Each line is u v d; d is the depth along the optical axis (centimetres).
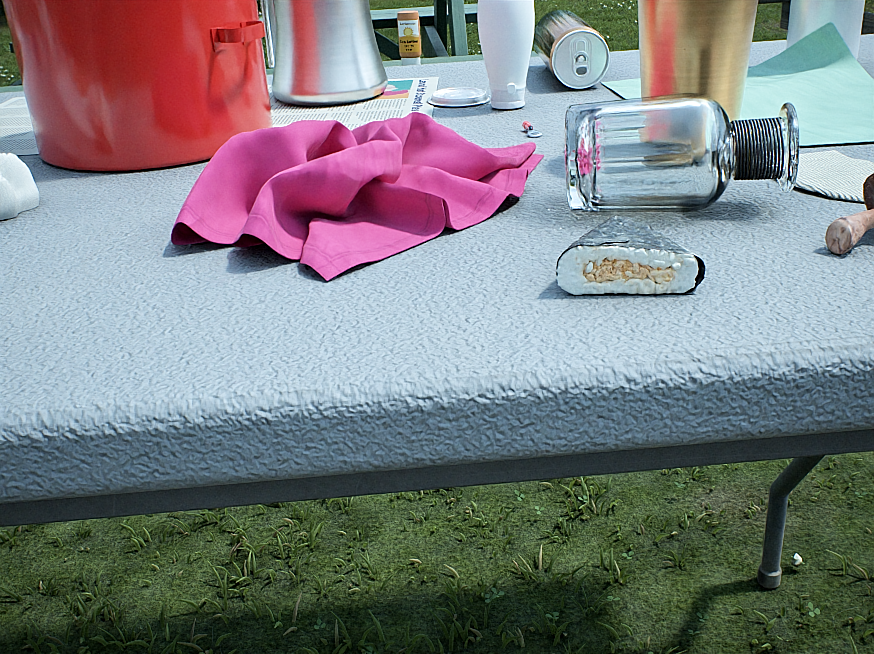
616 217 48.8
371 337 42.6
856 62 87.7
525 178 60.4
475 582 137.0
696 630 126.1
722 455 45.0
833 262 47.6
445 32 349.2
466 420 39.1
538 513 147.7
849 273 46.3
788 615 127.7
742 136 53.0
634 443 40.3
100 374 40.7
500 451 39.9
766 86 76.7
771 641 123.6
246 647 127.7
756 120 53.6
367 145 54.5
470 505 154.0
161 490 43.5
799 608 128.5
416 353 40.9
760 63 91.8
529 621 129.3
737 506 150.0
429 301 45.9
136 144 69.6
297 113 86.0
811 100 77.0
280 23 87.1
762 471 158.2
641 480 157.8
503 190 60.3
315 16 85.0
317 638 128.5
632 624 127.7
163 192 65.4
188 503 44.0
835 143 66.8
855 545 139.9
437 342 41.8
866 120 72.1
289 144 56.7
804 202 56.3
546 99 86.1
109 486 39.3
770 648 122.3
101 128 69.1
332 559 143.5
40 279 51.5
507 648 125.0
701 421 40.0
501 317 43.8
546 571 138.4
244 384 39.2
